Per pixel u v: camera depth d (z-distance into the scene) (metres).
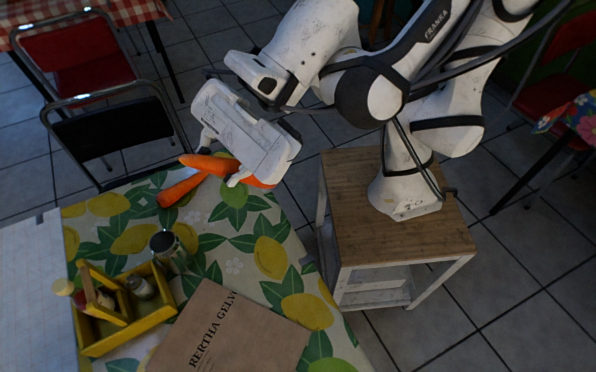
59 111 1.886
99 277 0.636
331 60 0.474
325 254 1.424
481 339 1.357
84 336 0.646
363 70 0.409
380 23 2.423
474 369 1.296
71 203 1.787
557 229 1.631
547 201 1.723
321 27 0.427
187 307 0.717
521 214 1.683
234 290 0.740
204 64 2.470
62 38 1.343
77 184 1.859
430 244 0.899
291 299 0.726
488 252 1.571
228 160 0.522
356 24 0.467
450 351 1.334
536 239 1.603
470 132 0.627
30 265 0.785
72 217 0.859
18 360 0.668
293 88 0.450
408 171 0.796
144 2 1.633
